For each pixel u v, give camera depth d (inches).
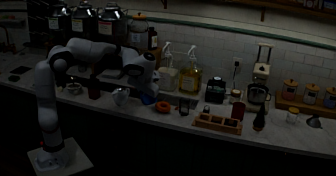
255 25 74.00
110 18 75.60
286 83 71.34
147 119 66.37
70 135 81.12
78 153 64.43
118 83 83.03
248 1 64.03
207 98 74.63
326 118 68.68
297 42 70.98
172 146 69.67
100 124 74.24
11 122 90.69
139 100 74.33
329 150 55.93
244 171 65.54
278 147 58.17
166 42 75.81
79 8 78.73
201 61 82.65
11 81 80.96
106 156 79.05
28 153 62.22
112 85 83.09
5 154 98.39
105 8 76.28
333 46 67.66
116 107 70.49
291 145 58.14
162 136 69.33
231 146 63.69
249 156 63.25
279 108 72.65
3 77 83.38
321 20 66.88
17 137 93.29
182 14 79.65
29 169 92.99
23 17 98.13
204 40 79.65
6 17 97.53
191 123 65.47
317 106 70.35
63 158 59.63
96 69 86.24
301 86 75.45
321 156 55.47
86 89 78.60
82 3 88.41
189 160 69.46
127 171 79.06
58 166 59.00
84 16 78.37
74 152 64.62
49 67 50.98
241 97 78.25
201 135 63.33
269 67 70.88
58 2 89.68
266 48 74.62
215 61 81.24
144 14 83.26
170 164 72.54
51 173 57.13
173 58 85.20
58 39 84.22
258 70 67.97
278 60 74.81
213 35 78.15
